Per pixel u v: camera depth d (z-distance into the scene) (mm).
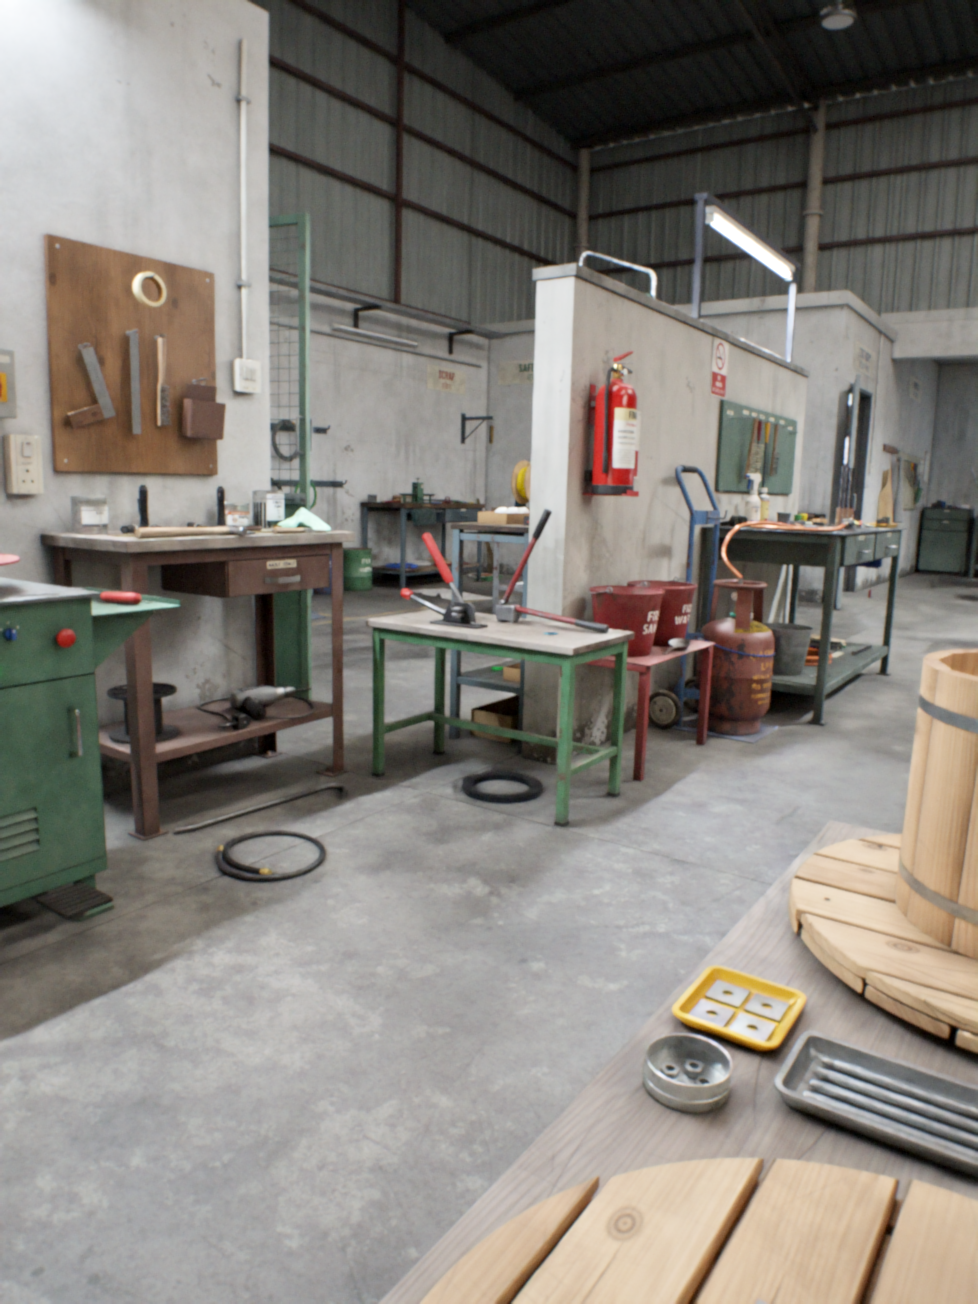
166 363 2775
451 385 9898
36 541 2525
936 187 9585
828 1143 774
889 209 9871
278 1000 1712
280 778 3032
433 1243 1152
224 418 2897
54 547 2549
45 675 1859
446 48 9487
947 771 1019
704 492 4104
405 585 9209
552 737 3251
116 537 2407
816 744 3611
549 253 11639
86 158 2487
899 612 8037
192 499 2946
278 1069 1503
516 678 3442
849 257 10198
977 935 993
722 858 2447
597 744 3518
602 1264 603
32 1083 1436
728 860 2434
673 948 1951
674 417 3734
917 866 1075
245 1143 1324
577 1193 669
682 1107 813
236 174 2912
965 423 12423
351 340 8561
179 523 2916
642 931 2026
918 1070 845
